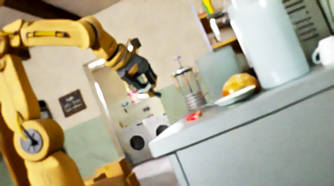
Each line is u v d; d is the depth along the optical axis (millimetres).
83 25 635
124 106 7714
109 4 4965
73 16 4679
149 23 4930
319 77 601
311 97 615
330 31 1109
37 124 636
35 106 684
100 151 5156
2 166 4478
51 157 645
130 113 7849
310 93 606
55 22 671
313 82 604
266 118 633
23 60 5261
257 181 641
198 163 661
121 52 689
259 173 640
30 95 678
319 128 614
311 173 620
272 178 635
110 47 684
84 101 5170
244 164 644
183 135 654
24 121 652
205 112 905
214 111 799
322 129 613
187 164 665
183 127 708
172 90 4909
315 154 618
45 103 5195
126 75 704
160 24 4901
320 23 1076
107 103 7944
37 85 5316
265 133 635
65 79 5216
